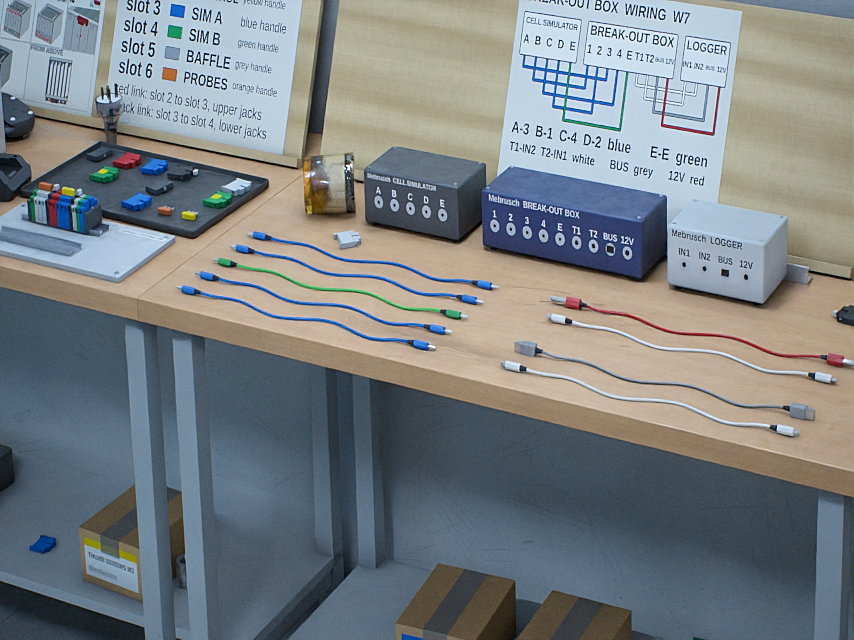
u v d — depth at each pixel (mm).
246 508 4686
